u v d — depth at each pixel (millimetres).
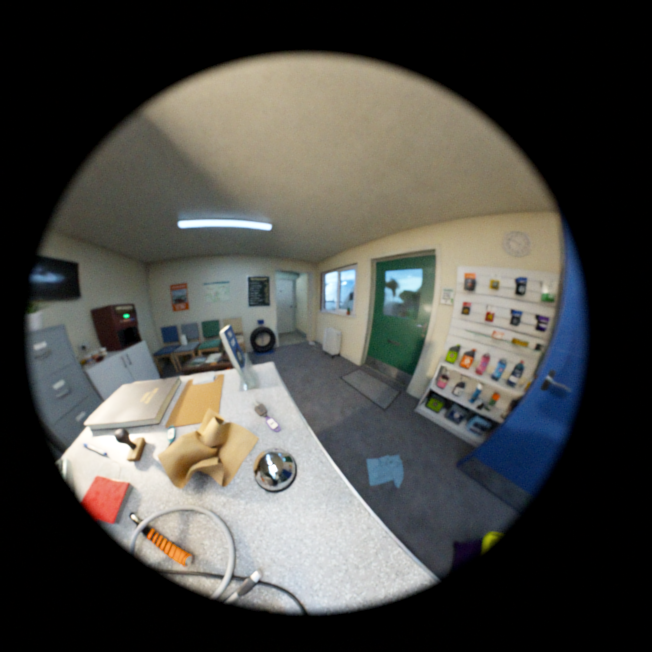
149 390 191
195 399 254
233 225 998
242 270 2177
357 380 1719
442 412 741
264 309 2668
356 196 673
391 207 691
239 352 375
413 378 1224
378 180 440
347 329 2383
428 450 497
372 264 1651
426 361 1077
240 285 2251
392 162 255
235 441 167
